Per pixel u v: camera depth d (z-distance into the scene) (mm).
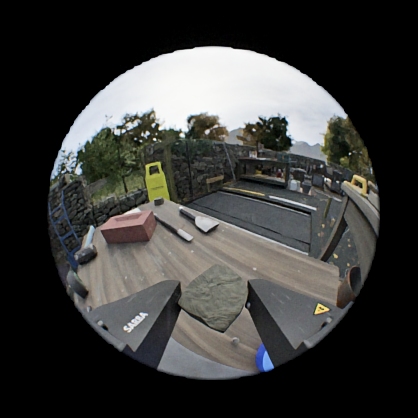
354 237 204
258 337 97
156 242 330
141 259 265
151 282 206
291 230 1463
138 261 258
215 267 85
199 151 2691
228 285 71
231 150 3669
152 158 1942
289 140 24881
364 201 135
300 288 158
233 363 58
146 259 267
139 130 17527
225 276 77
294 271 200
